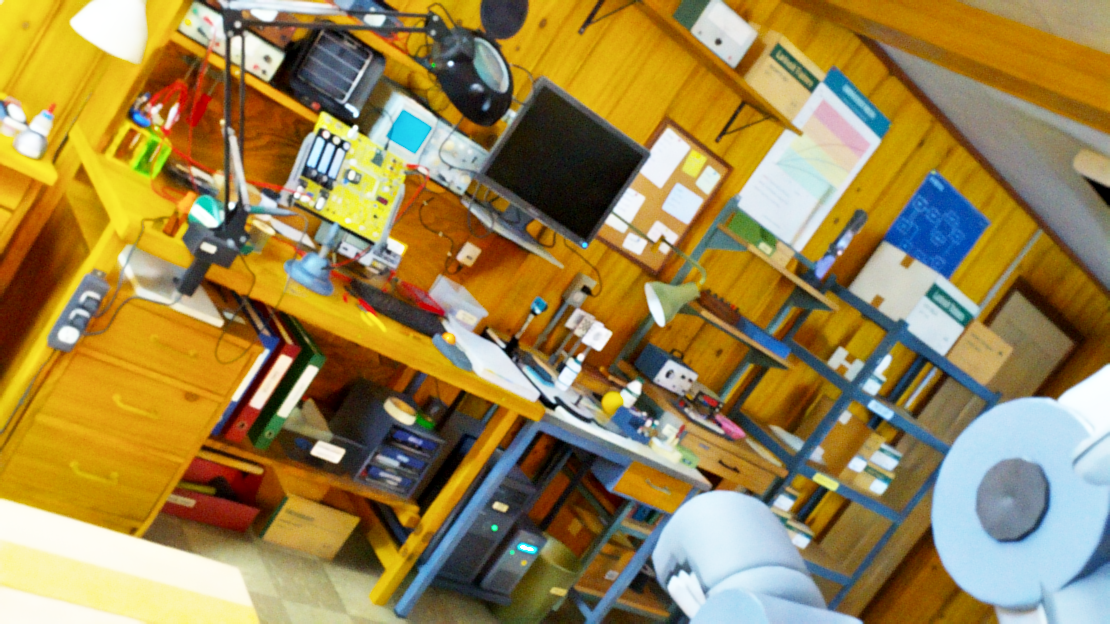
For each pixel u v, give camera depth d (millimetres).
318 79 2783
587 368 3809
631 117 3765
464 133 3024
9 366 2617
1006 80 3026
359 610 3165
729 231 4042
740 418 4669
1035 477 92
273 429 2913
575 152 3030
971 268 5082
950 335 4607
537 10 3404
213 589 833
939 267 4961
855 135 4312
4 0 2705
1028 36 2932
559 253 3898
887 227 4665
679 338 4390
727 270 4336
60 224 2713
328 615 3035
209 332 2553
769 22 3856
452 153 3013
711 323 4338
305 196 2663
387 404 3142
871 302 4514
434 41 2485
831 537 5603
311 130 3032
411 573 3587
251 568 3004
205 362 2590
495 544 3400
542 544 3502
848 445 4700
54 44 2805
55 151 2921
